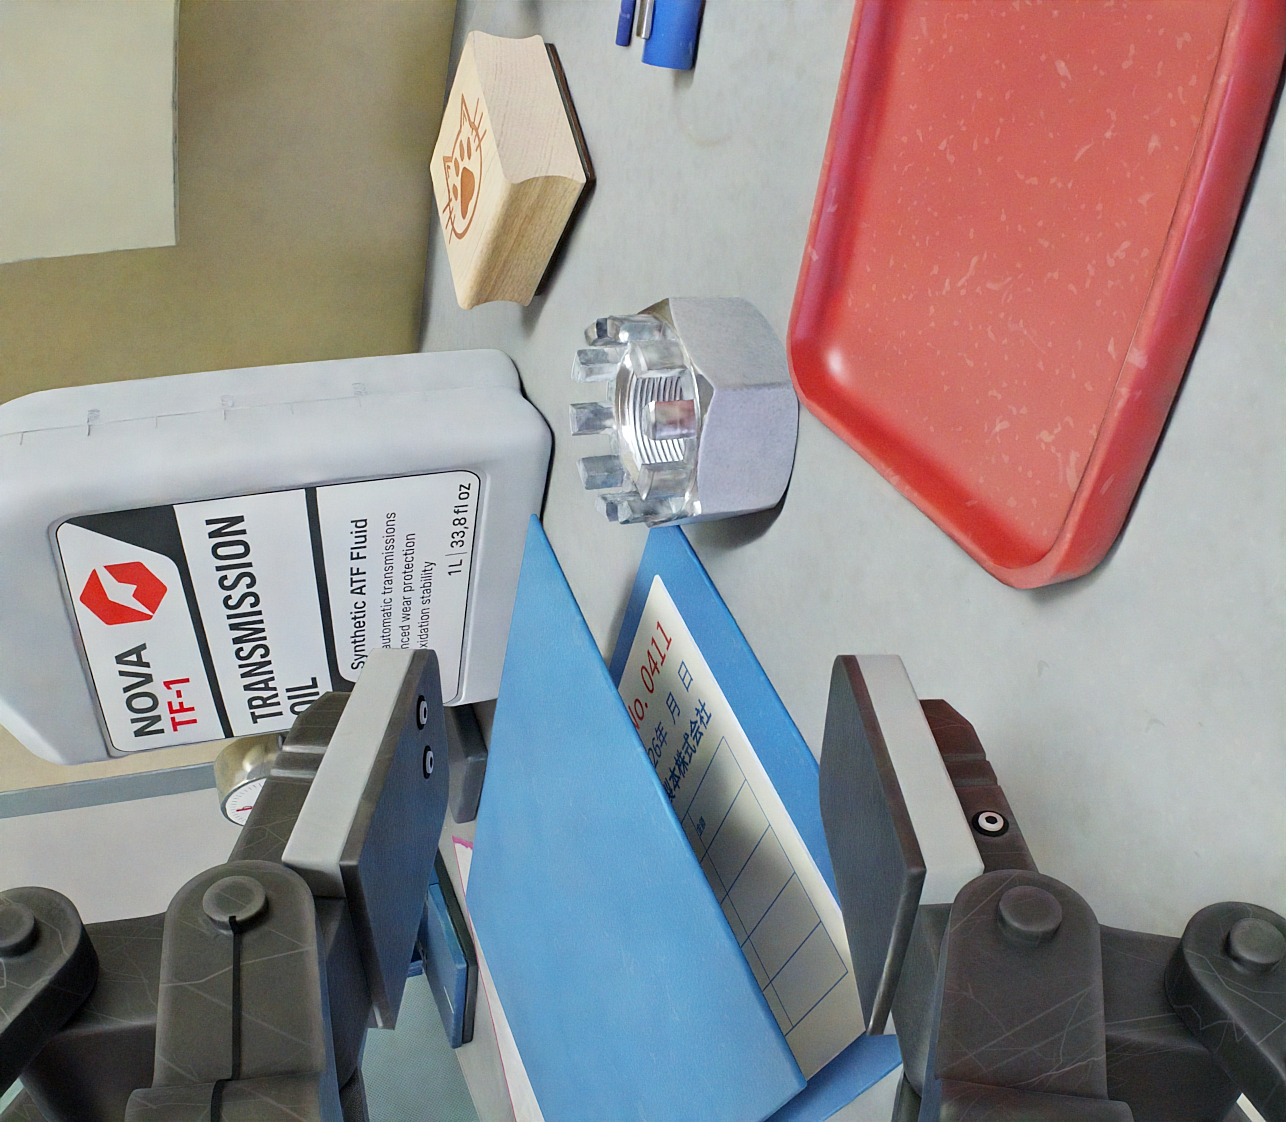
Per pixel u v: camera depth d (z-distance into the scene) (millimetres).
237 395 313
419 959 652
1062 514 139
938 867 77
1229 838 119
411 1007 903
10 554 272
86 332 430
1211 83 94
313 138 416
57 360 432
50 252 335
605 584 312
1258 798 114
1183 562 124
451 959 567
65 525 275
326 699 105
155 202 341
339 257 463
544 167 274
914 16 148
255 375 323
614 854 227
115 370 450
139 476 278
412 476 319
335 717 102
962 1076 57
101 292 420
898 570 182
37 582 282
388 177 444
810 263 172
